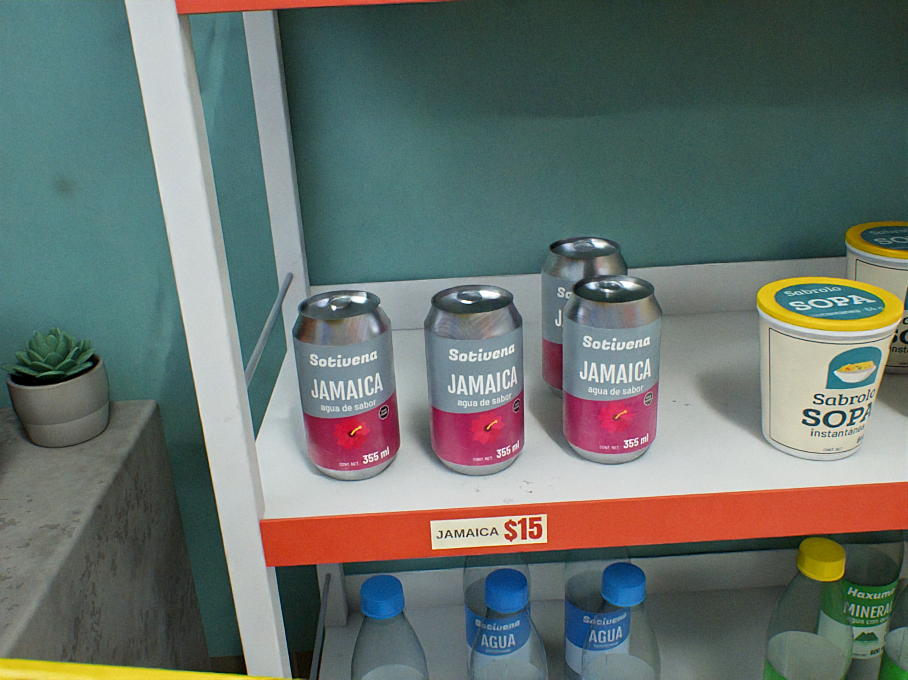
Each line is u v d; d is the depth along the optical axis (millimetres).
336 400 582
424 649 938
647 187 824
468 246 841
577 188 823
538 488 596
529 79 782
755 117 802
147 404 876
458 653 930
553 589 995
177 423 905
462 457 600
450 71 777
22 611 597
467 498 589
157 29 446
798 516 577
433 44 768
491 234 837
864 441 632
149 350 872
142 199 813
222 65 769
